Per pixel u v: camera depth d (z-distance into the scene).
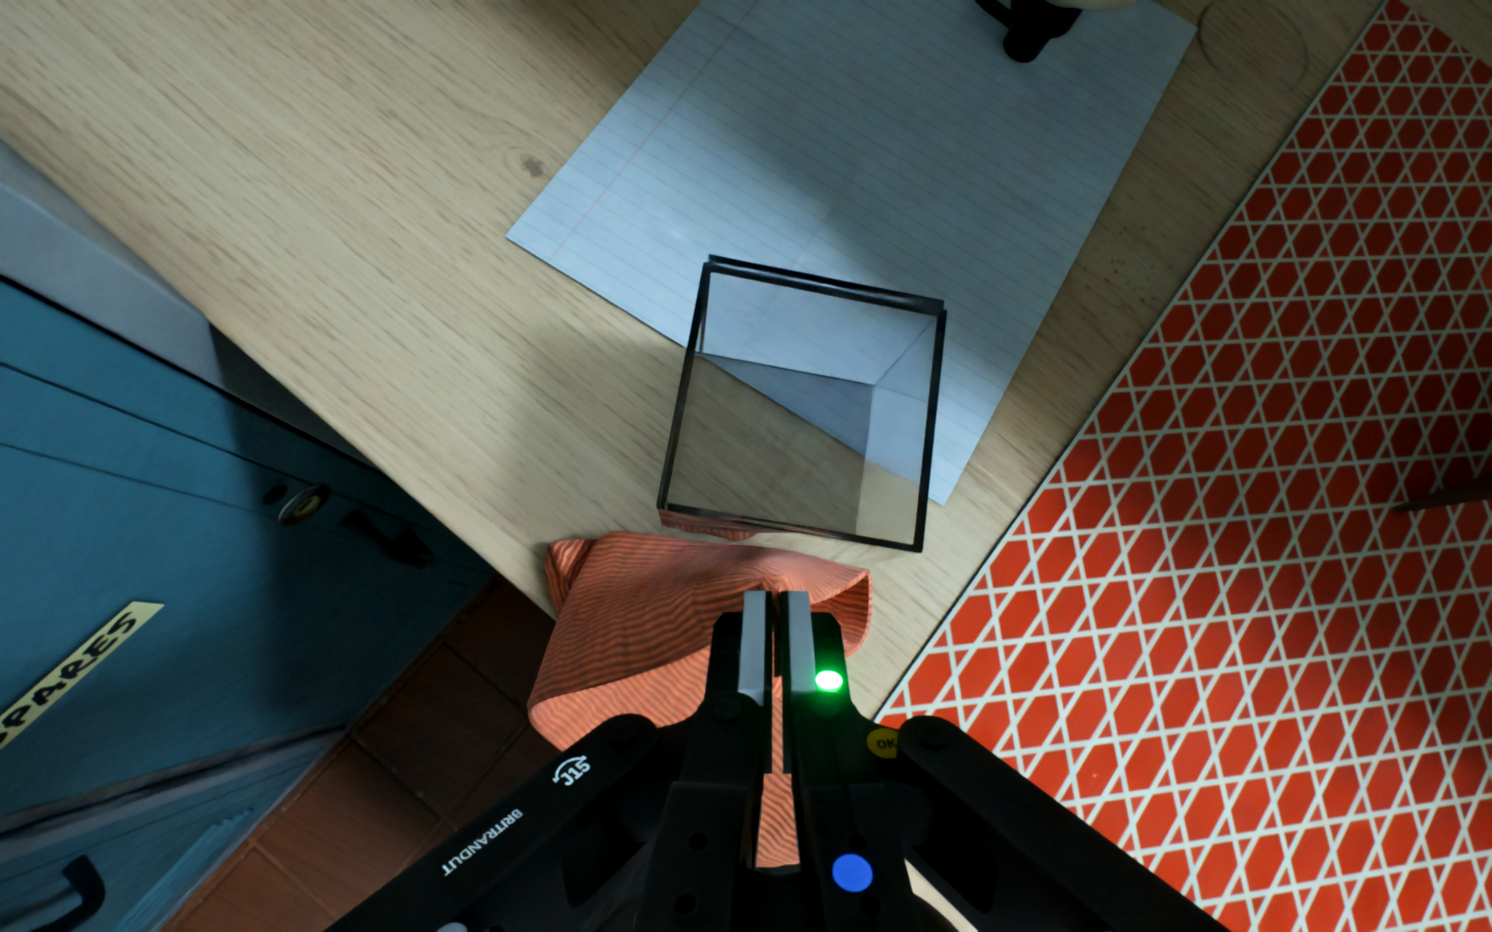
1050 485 0.287
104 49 0.282
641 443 0.272
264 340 0.263
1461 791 0.279
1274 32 0.367
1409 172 0.353
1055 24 0.309
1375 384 0.320
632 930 0.093
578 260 0.285
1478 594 0.301
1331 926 0.260
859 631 0.201
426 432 0.263
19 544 0.268
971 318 0.302
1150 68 0.348
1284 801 0.269
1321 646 0.286
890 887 0.092
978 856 0.122
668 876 0.093
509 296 0.279
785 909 0.095
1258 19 0.368
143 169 0.273
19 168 0.233
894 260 0.304
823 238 0.302
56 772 0.394
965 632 0.268
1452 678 0.290
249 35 0.292
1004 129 0.328
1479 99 0.371
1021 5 0.310
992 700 0.264
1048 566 0.279
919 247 0.307
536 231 0.286
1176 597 0.283
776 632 0.157
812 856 0.101
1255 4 0.370
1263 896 0.259
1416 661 0.290
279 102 0.286
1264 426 0.307
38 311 0.215
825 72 0.323
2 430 0.231
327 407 0.260
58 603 0.306
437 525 0.613
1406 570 0.299
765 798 0.237
